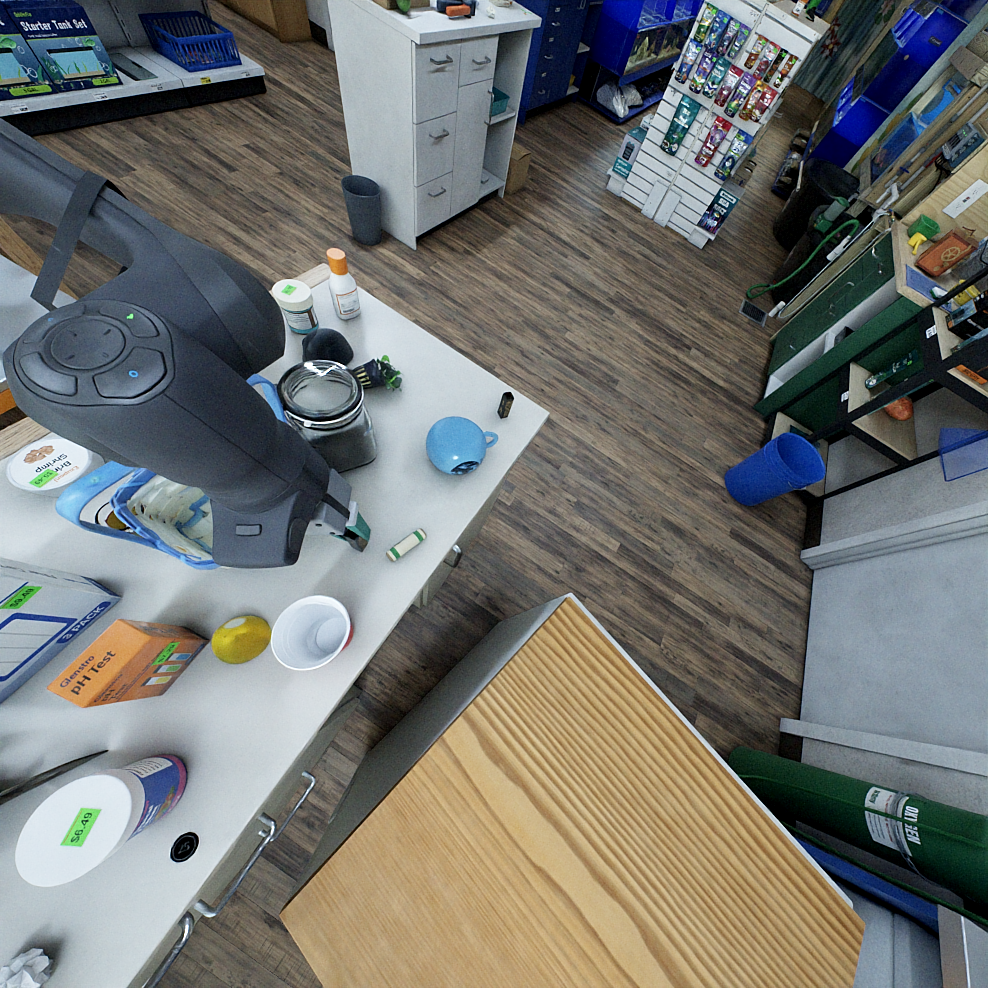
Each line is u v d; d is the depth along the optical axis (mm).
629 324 2488
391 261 2136
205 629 446
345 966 434
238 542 290
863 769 1201
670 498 1908
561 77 3495
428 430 654
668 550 1762
